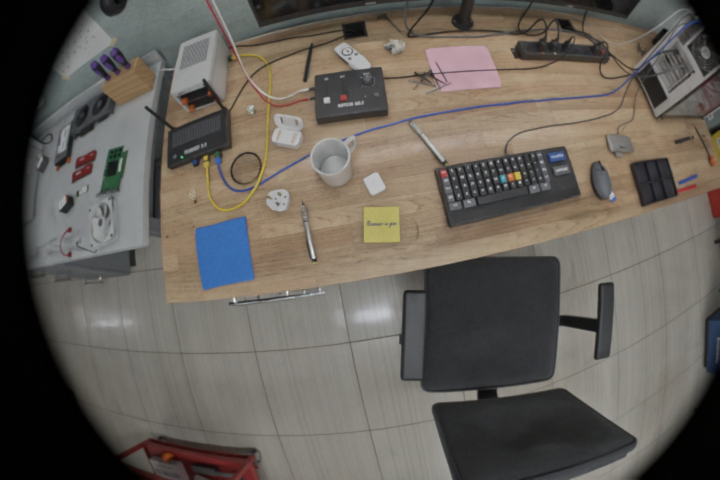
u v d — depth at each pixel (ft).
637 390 4.212
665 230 4.878
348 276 2.324
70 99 2.368
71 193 2.233
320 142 2.198
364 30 2.775
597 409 4.187
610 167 2.527
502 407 2.393
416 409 4.290
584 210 2.440
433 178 2.478
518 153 2.465
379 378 4.396
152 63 2.507
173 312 4.521
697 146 2.633
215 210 2.413
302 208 2.384
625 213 2.439
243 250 2.330
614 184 2.494
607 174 2.396
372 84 2.506
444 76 2.646
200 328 4.483
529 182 2.369
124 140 2.344
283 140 2.457
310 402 4.290
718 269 4.677
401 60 2.703
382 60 2.701
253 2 1.865
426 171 2.489
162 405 4.116
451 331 3.116
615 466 3.823
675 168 2.553
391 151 2.519
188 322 4.494
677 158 2.580
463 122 2.580
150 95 2.441
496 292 3.192
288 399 4.289
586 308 4.597
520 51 2.684
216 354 4.401
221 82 2.523
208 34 2.366
